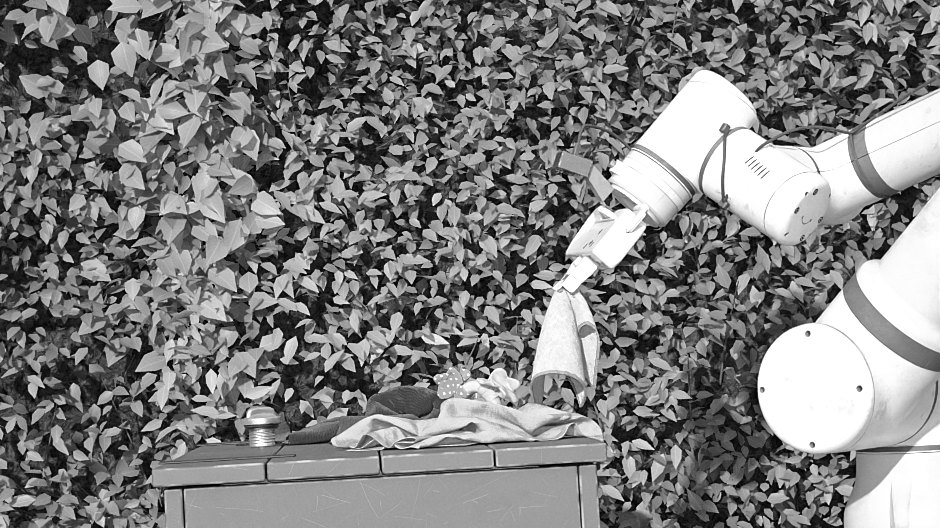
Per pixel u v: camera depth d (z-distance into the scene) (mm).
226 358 3648
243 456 2636
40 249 3667
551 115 3728
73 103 3640
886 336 2639
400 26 3802
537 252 3765
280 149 3615
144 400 3715
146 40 3526
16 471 3669
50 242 3668
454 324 3624
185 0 3566
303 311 3558
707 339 3627
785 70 3597
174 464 2507
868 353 2650
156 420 3476
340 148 3659
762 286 3725
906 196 3678
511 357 3748
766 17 3620
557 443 2489
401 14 3669
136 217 3541
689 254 3805
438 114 3786
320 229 3742
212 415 3477
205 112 3534
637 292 3793
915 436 2803
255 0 3741
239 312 3609
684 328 3606
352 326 3569
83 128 3640
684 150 2844
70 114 3639
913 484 2808
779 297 3622
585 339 2870
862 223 3704
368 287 3719
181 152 3564
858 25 3596
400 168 3602
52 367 3660
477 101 3772
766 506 3730
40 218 3659
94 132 3546
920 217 2644
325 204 3620
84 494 3693
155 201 3557
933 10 3518
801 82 3542
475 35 3718
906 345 2636
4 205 3505
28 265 3664
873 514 2821
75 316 3566
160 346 3568
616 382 3615
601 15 3613
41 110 3635
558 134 3602
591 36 3569
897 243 2666
